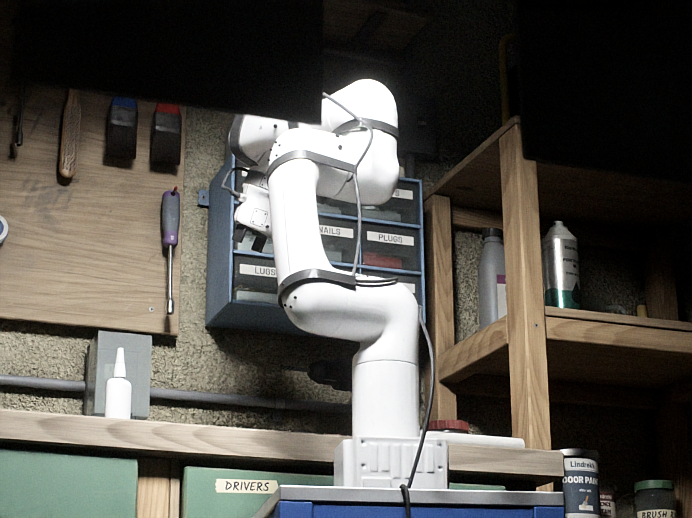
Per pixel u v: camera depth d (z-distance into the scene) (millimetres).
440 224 2532
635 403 2623
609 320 2200
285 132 1673
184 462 1761
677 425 2594
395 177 1710
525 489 1904
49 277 2256
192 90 314
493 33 2801
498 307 2425
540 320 2151
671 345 2236
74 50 306
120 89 307
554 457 1901
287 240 1588
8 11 2373
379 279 1613
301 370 2257
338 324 1567
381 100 1723
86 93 2381
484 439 1917
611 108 358
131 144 2331
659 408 2637
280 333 2415
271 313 2298
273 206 1632
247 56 322
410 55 2676
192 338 2361
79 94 2376
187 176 2450
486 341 2264
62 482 1651
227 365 2371
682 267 2804
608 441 2609
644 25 371
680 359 2435
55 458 1656
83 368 2275
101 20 310
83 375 2270
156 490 1711
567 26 360
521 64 351
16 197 2276
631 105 360
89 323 2258
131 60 310
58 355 2264
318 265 1561
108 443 1674
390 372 1571
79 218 2307
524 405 2112
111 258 2307
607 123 356
